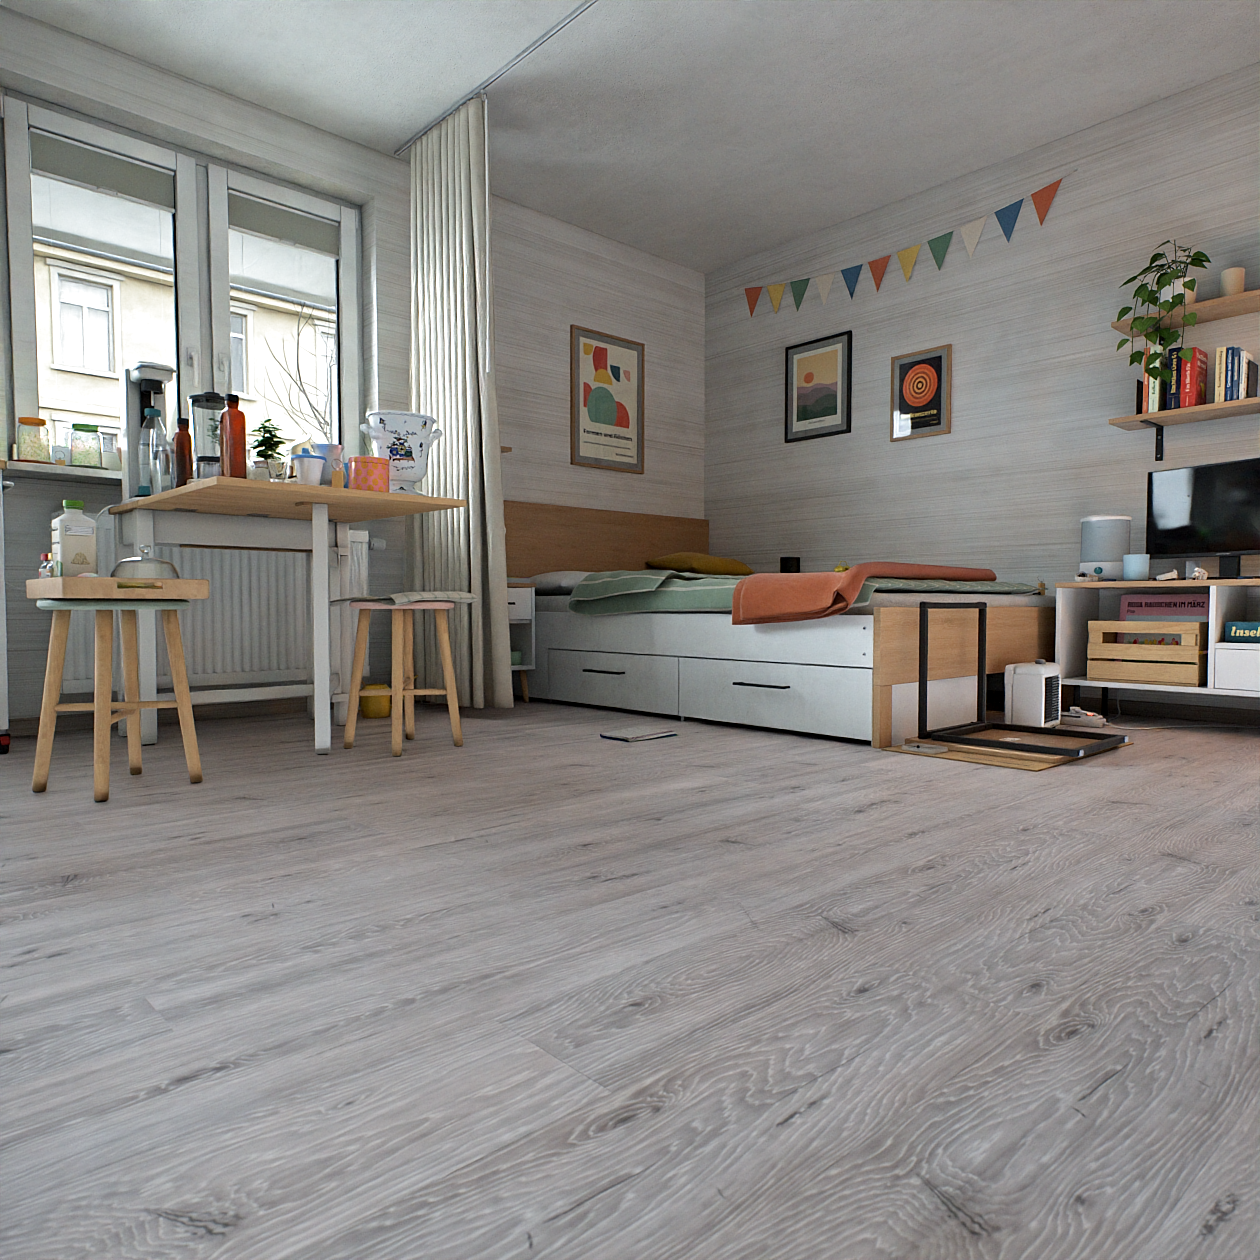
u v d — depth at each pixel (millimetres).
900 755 2578
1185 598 3280
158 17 2946
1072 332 3670
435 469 3538
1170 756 2577
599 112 3477
